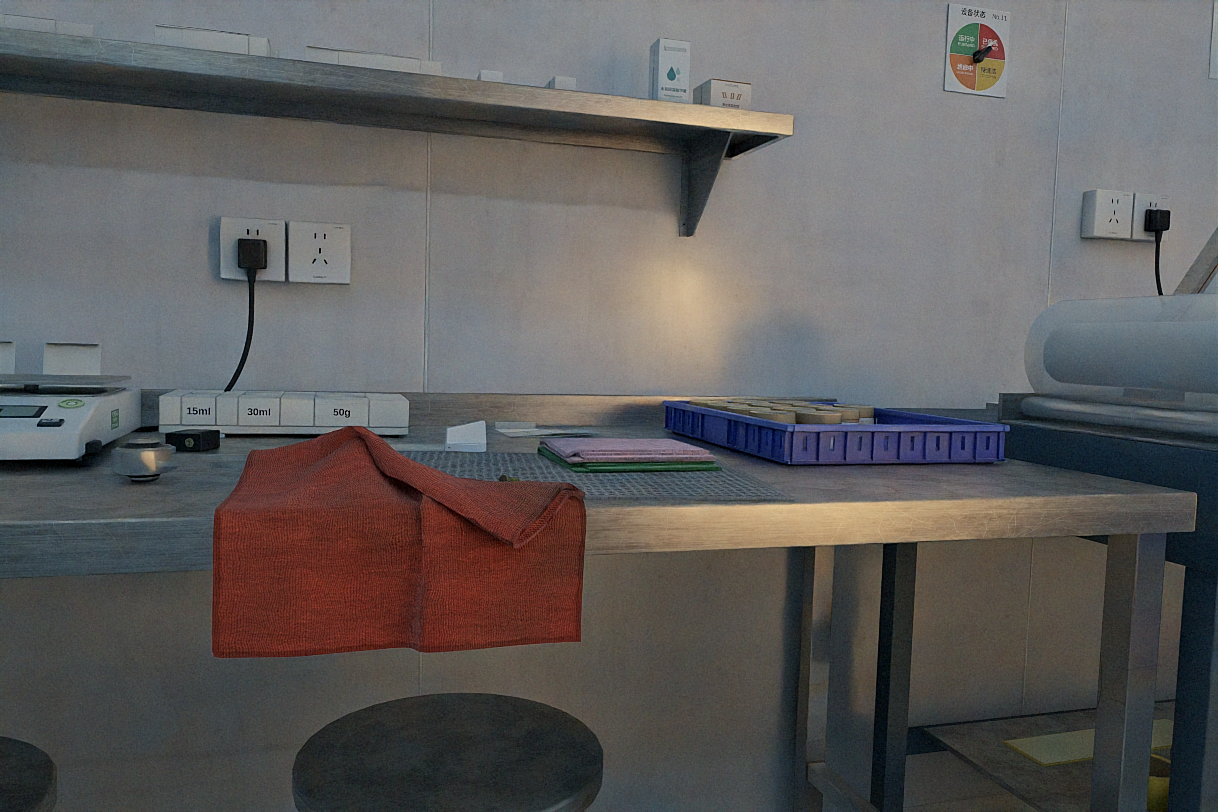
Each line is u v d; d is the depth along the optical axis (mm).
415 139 1363
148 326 1279
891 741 1522
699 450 979
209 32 1149
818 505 796
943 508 833
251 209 1306
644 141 1460
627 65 1447
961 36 1610
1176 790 1000
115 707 1305
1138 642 932
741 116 1293
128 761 1315
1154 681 942
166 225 1276
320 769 847
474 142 1388
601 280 1461
